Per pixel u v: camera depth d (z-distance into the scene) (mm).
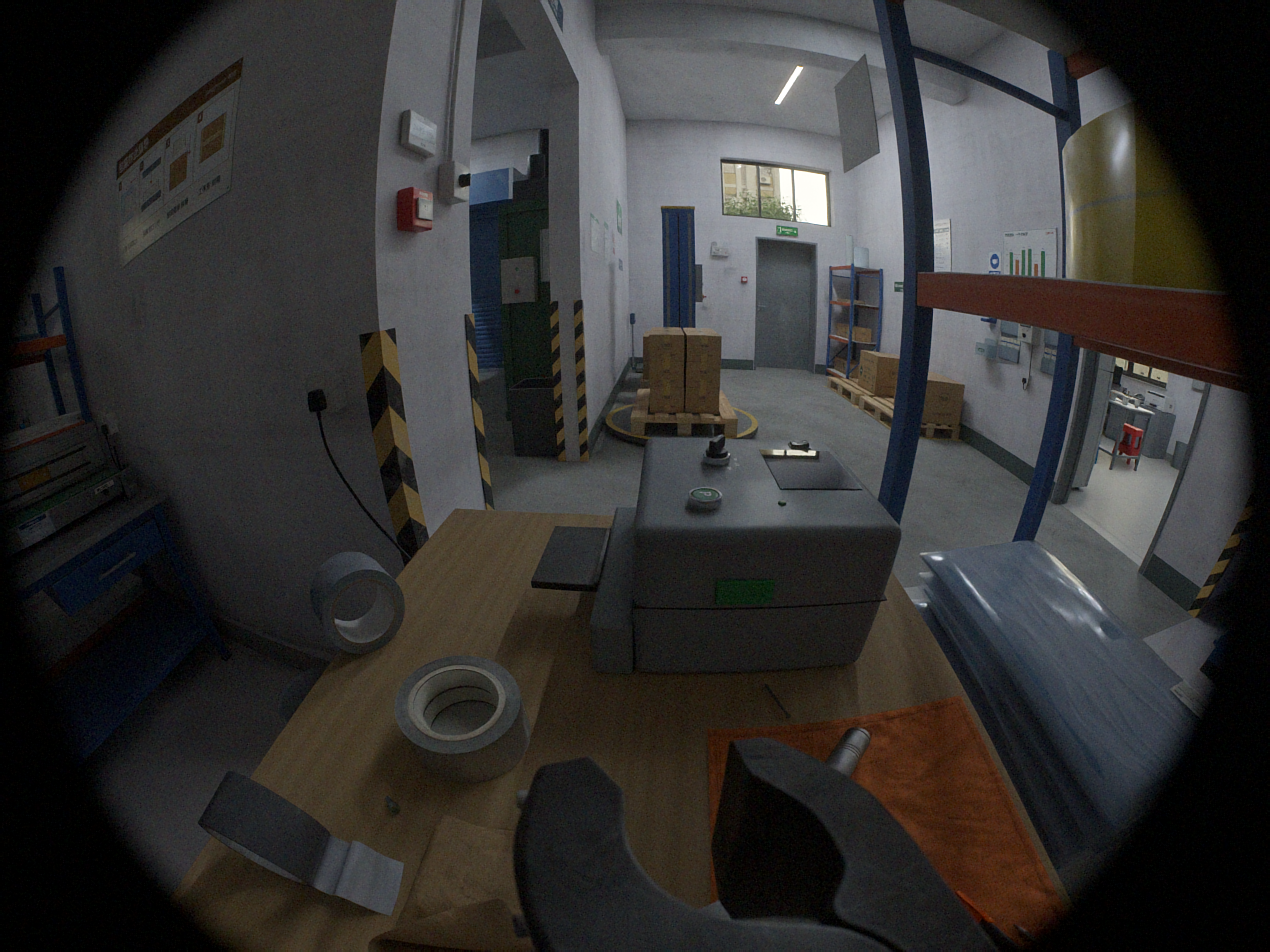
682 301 4301
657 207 5780
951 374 3668
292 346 740
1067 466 2059
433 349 941
